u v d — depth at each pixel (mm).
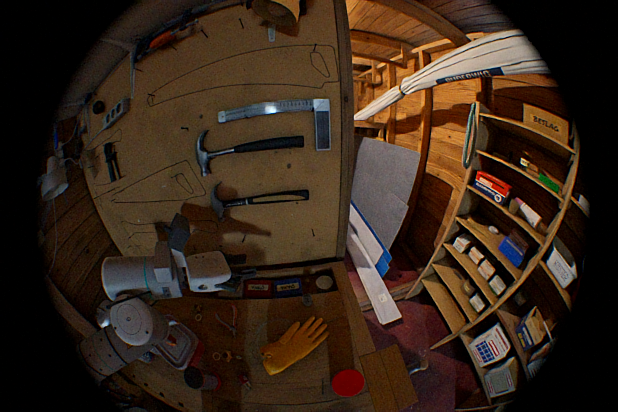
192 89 276
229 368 273
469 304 528
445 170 1040
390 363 281
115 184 322
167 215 462
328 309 478
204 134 353
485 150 471
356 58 1327
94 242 283
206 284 261
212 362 275
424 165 1286
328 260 721
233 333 378
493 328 283
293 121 392
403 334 885
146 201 410
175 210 460
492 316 415
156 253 205
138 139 288
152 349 193
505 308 262
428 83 558
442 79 448
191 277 245
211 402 147
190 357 225
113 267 118
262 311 471
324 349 355
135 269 157
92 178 237
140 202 403
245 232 558
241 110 341
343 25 236
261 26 212
